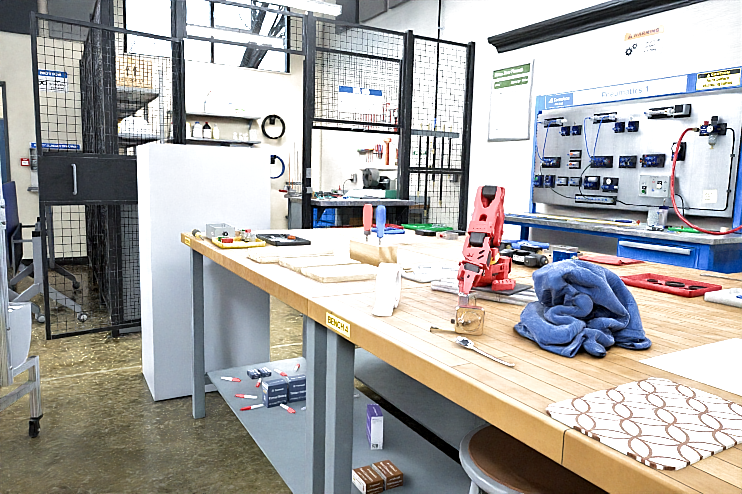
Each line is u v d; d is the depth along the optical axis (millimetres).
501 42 4762
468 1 5197
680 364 877
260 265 1716
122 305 3872
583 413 674
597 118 3772
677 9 3477
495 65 4917
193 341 2581
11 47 6149
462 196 5290
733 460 577
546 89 4422
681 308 1272
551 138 4184
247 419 2167
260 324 3040
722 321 1161
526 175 4646
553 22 4226
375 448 1953
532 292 1336
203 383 2627
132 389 2961
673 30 3505
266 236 2398
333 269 1584
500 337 1003
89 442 2377
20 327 2283
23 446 2328
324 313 1201
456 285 1378
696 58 3387
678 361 892
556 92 4335
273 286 1481
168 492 2022
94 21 4389
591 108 4060
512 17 4714
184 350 2849
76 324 4165
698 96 3386
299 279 1504
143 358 3142
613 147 3724
